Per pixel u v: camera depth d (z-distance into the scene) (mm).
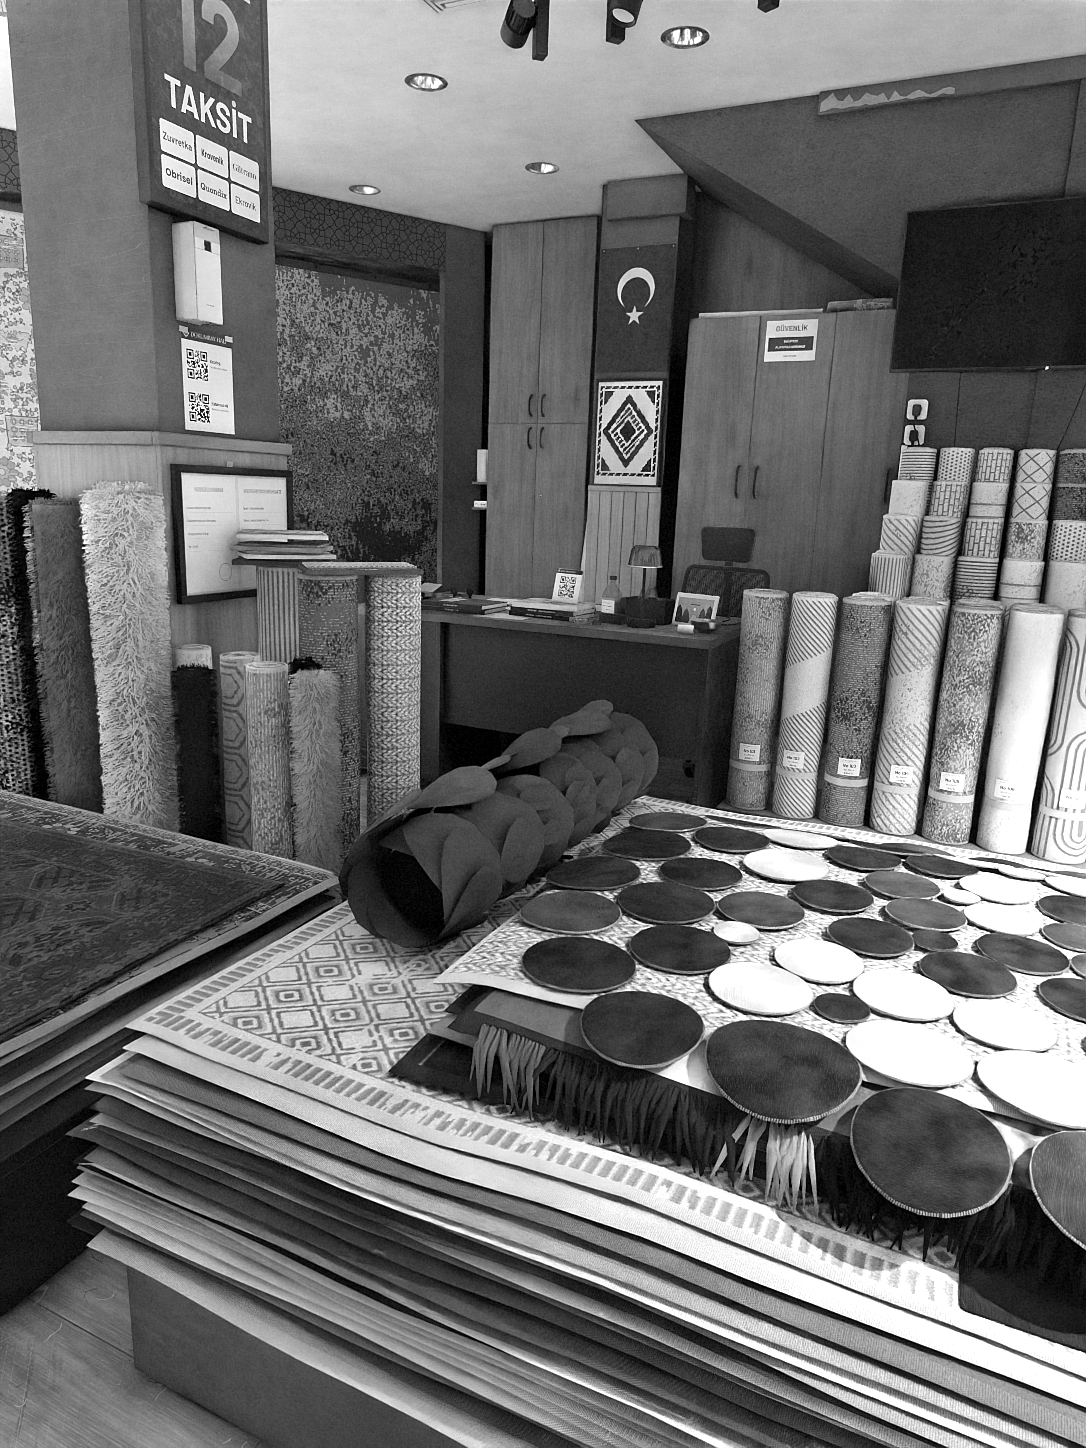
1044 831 3116
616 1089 1118
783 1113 1039
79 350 2641
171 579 2656
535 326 6466
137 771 2471
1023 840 3162
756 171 4412
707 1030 1179
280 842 2359
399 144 5037
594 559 6030
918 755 3244
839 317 4616
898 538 3747
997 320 3993
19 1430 1253
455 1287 1024
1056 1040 1169
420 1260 1043
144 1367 1321
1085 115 3825
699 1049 1160
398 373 6856
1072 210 3809
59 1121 1431
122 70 2396
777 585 4992
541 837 1722
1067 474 3840
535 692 3713
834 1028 1198
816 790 3455
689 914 1492
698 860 1722
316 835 2247
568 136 4840
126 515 2321
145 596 2404
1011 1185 957
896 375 4557
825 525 4830
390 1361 1044
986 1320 891
